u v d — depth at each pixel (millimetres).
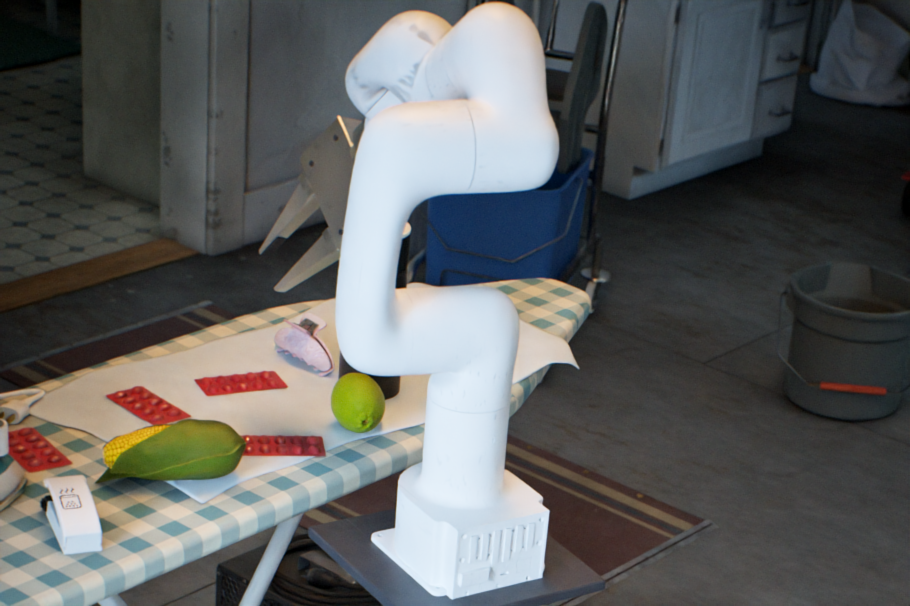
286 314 2624
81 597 2023
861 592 4003
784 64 5943
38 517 2123
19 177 5442
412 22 1982
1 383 4400
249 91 5029
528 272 4625
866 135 6488
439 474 2080
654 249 5459
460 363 2013
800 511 4266
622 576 3960
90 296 4834
